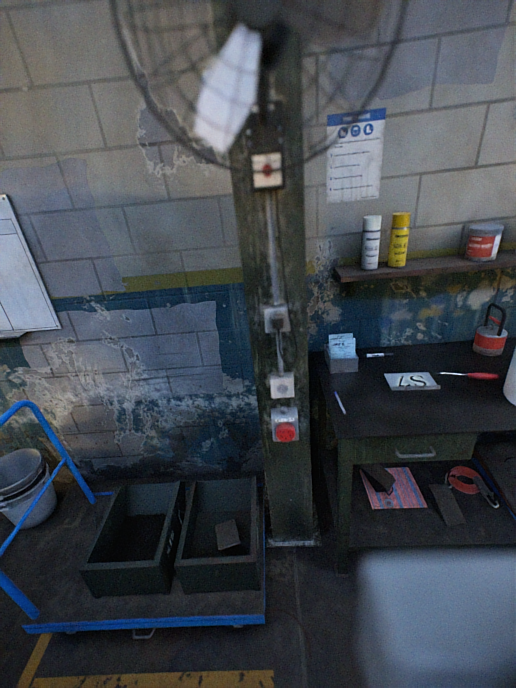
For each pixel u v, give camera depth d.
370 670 0.310
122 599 1.333
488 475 1.658
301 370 1.218
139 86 0.613
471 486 1.650
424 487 1.679
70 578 1.424
